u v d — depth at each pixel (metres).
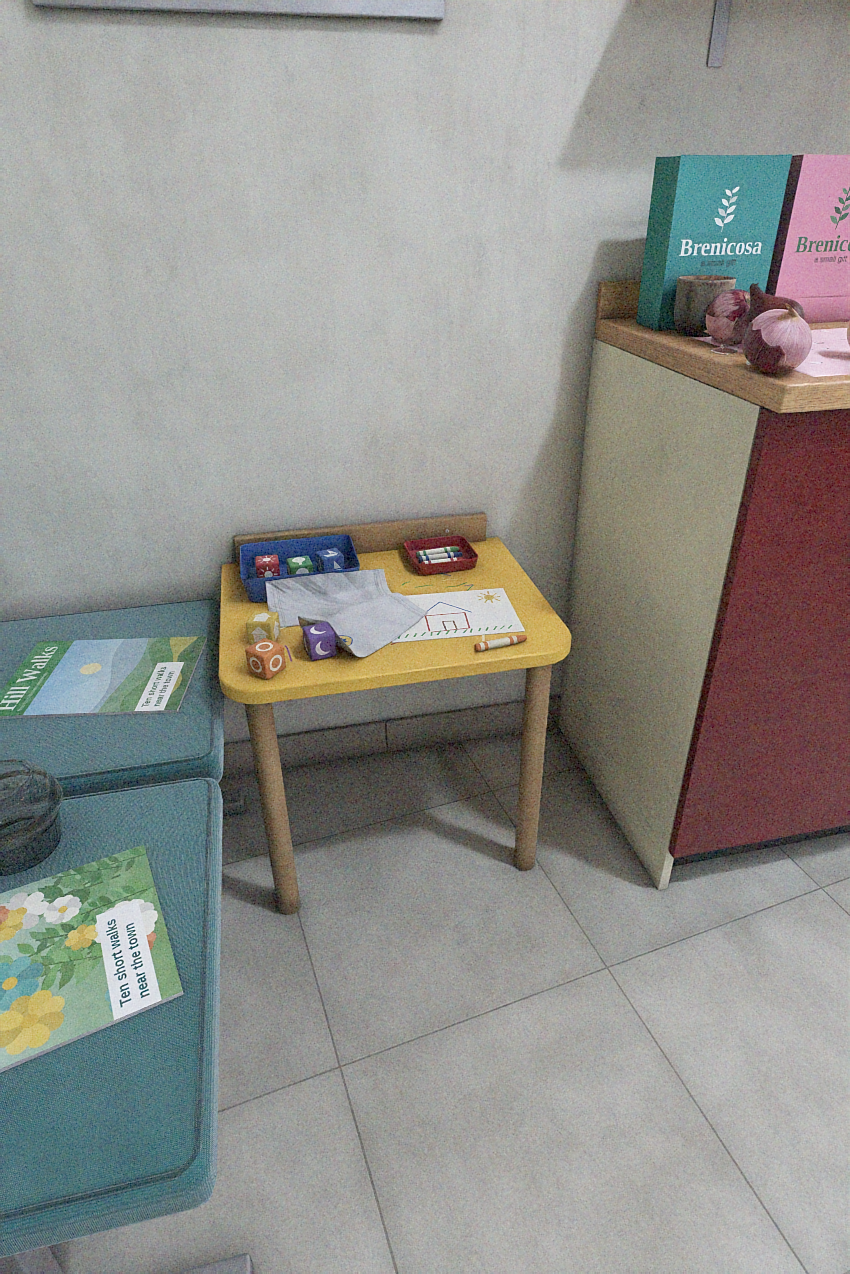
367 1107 1.051
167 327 1.199
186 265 1.163
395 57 1.092
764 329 0.895
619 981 1.215
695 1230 0.924
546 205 1.234
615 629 1.415
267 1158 0.997
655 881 1.378
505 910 1.336
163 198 1.114
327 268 1.208
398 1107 1.051
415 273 1.240
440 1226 0.930
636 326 1.257
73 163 1.070
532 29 1.112
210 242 1.155
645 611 1.289
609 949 1.266
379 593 1.298
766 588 1.052
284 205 1.152
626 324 1.276
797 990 1.198
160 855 0.866
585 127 1.190
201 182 1.114
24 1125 0.617
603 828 1.504
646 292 1.245
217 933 0.795
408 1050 1.120
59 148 1.058
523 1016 1.165
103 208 1.104
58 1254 0.909
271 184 1.135
